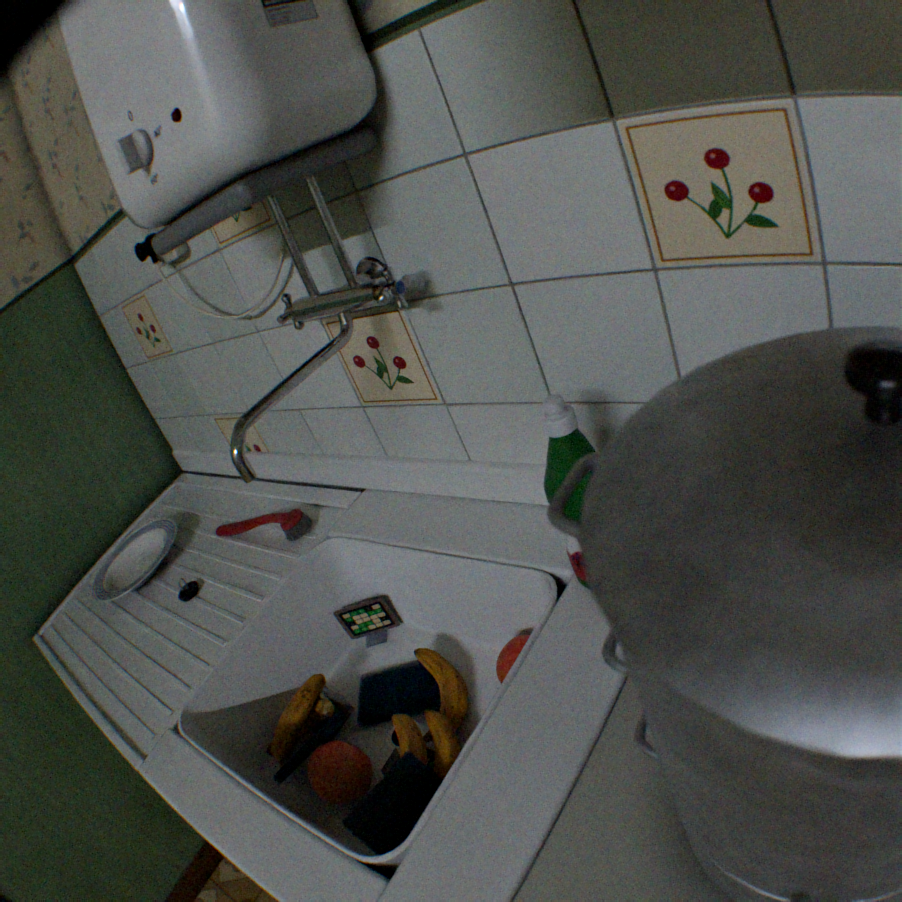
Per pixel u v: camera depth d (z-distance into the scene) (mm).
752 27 344
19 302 896
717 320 539
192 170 407
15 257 862
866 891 251
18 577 952
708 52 375
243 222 708
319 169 482
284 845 499
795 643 171
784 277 480
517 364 680
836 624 168
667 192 476
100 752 1105
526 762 521
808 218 435
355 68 447
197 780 586
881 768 154
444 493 875
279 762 755
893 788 161
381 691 843
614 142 464
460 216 579
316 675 804
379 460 904
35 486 989
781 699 165
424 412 802
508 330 654
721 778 214
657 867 409
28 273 901
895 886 250
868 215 407
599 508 258
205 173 408
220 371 970
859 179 391
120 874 1084
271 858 489
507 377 699
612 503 253
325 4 397
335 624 919
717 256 497
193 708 702
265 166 436
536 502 799
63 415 1039
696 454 242
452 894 431
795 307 494
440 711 758
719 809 240
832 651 164
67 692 1045
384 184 586
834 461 207
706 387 284
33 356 952
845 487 197
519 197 539
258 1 340
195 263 809
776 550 191
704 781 231
